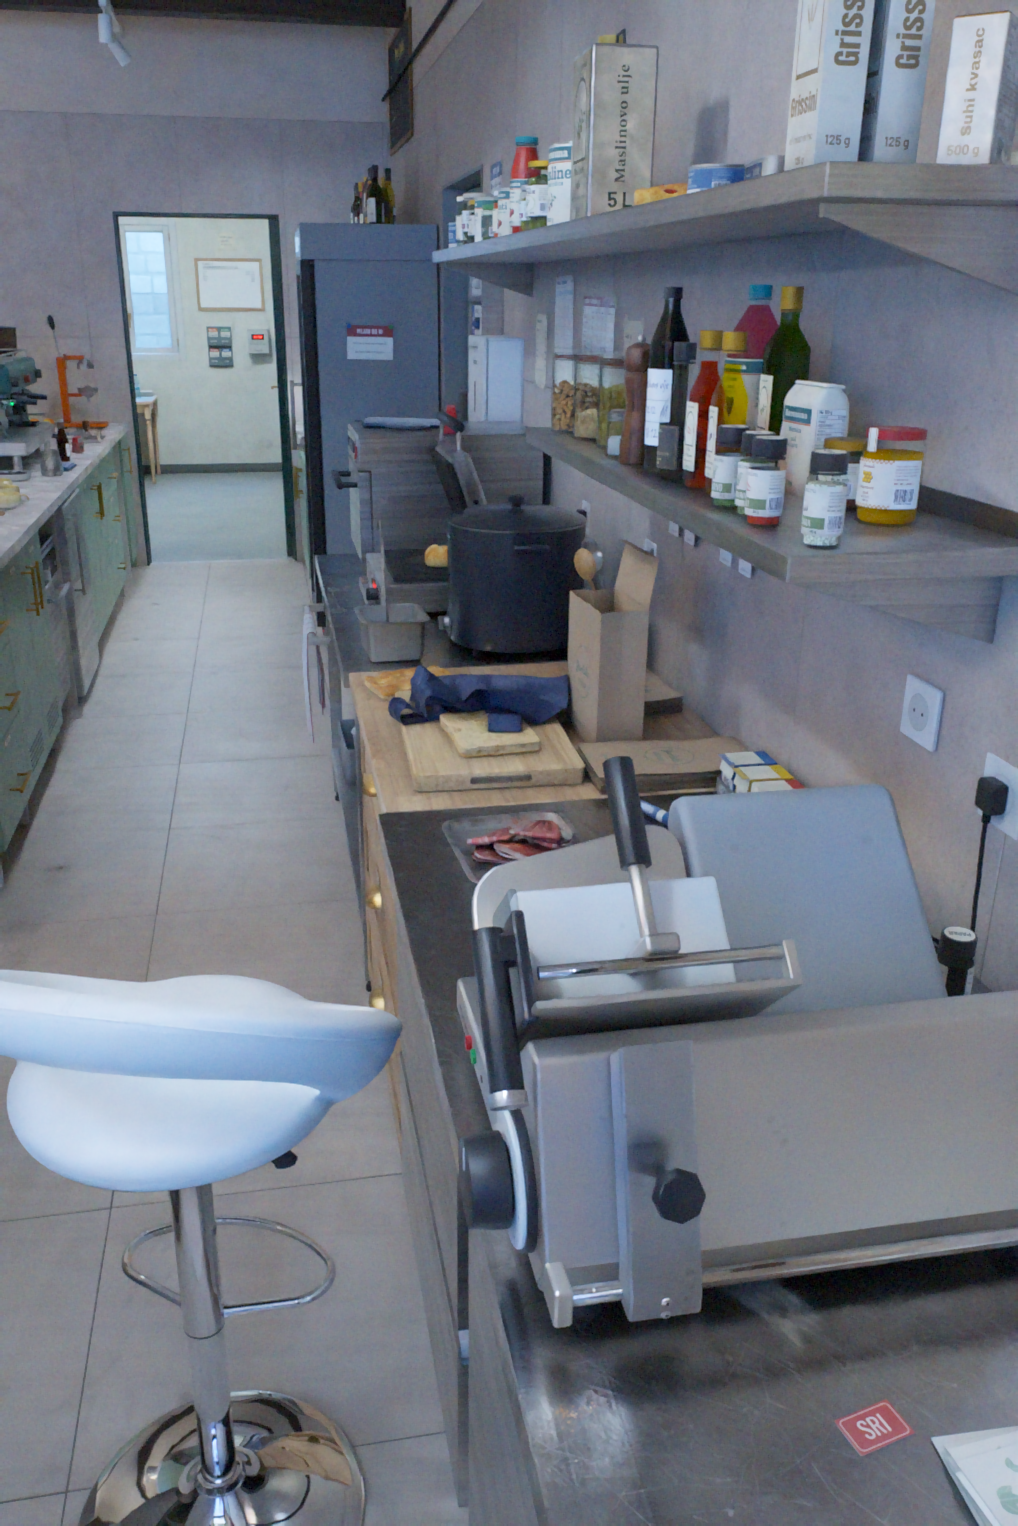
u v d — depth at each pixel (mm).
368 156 7236
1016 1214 1048
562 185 2341
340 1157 2486
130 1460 1825
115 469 7217
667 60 2434
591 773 2125
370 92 7116
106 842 3901
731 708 2299
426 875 1778
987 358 1431
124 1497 1766
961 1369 966
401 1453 1853
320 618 5975
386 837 1902
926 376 1562
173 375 11554
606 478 1964
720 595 2321
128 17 6770
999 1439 893
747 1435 908
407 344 5589
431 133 5516
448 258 3392
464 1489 1609
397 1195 2383
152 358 11468
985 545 1351
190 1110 1348
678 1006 986
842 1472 881
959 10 1446
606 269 2937
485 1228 1002
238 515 9653
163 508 9943
